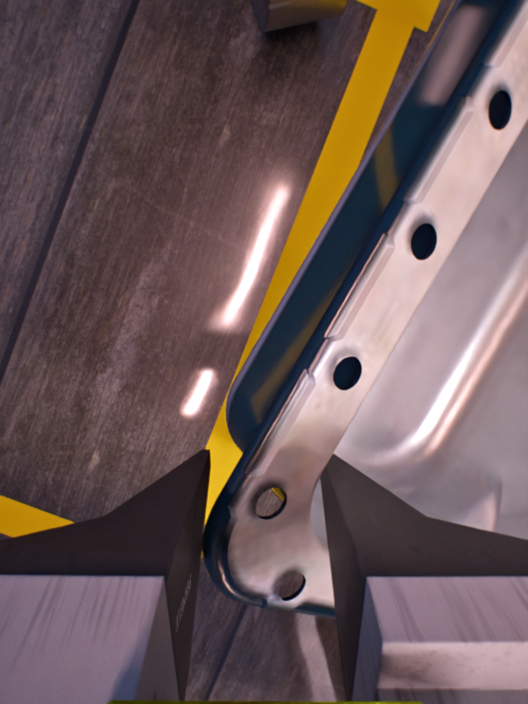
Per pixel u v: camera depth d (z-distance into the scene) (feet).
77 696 0.188
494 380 0.827
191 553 0.330
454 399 0.846
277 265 1.132
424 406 0.837
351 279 0.364
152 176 1.108
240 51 1.085
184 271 1.130
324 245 0.556
